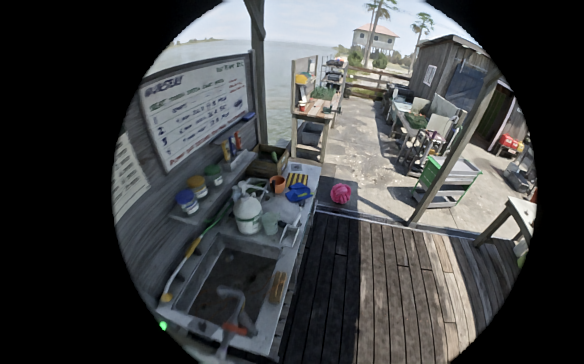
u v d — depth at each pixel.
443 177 1.951
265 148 1.653
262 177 1.546
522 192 3.673
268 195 1.367
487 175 4.055
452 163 1.829
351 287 1.816
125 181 0.548
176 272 0.807
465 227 2.641
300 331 1.468
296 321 1.525
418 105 4.202
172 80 0.654
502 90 5.700
